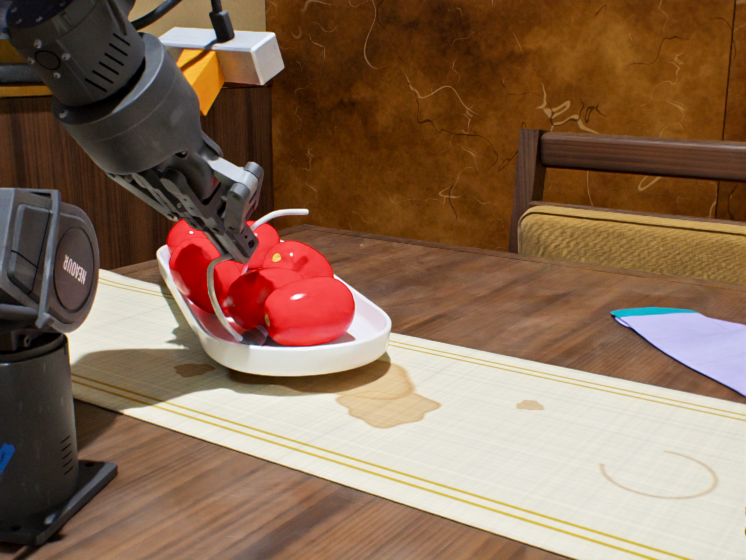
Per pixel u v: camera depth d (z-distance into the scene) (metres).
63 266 0.430
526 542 0.435
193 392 0.624
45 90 1.433
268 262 0.737
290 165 1.877
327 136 1.809
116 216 1.585
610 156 1.122
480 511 0.464
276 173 1.903
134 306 0.831
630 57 1.441
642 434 0.559
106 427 0.569
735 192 1.390
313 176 1.848
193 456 0.529
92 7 0.486
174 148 0.543
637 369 0.675
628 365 0.683
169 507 0.470
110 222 1.576
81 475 0.491
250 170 0.566
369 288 0.900
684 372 0.669
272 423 0.572
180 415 0.584
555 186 1.555
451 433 0.559
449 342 0.735
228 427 0.565
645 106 1.442
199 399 0.611
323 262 0.752
